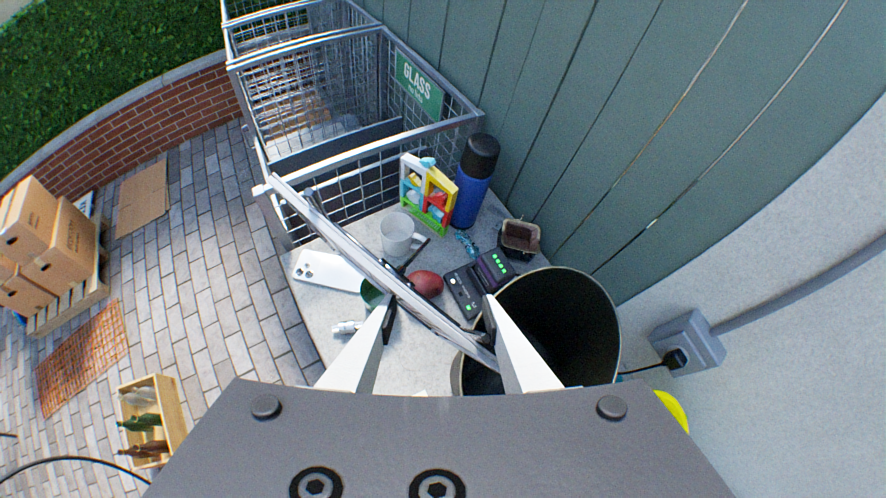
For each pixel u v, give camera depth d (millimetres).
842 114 155
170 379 1058
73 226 1017
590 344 441
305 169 573
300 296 644
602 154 517
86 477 664
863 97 123
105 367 1002
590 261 663
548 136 618
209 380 1140
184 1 1191
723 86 285
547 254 786
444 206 671
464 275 707
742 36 230
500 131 745
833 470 186
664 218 455
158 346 1148
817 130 192
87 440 771
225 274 1412
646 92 389
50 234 828
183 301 1292
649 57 356
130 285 1254
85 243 1102
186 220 1520
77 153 1205
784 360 297
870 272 159
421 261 730
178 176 1664
